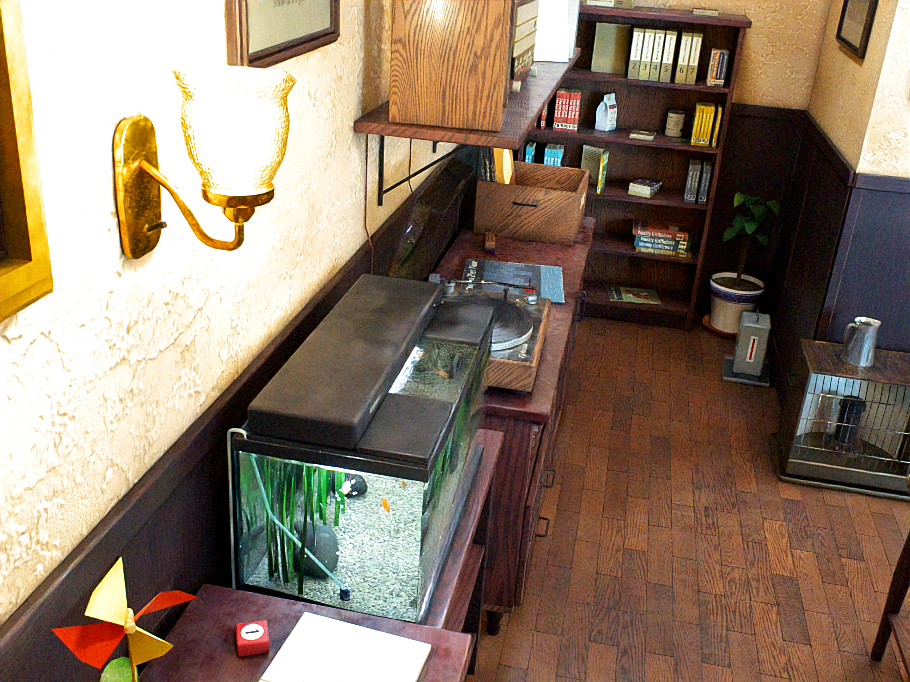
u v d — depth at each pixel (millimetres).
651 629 2609
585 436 3565
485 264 3042
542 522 3038
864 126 3210
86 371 1093
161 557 1346
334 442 1375
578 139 4553
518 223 3315
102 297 1104
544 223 3293
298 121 1664
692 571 2857
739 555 2947
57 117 969
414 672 1304
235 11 1311
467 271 2971
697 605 2715
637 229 4439
